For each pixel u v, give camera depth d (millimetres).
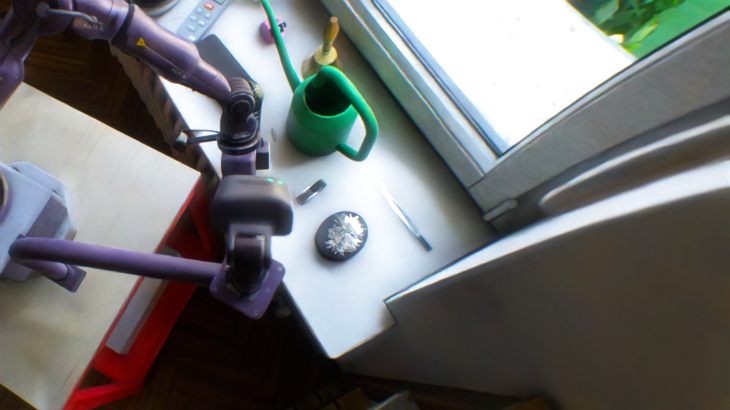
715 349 386
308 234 987
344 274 959
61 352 978
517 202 820
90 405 1158
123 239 1015
